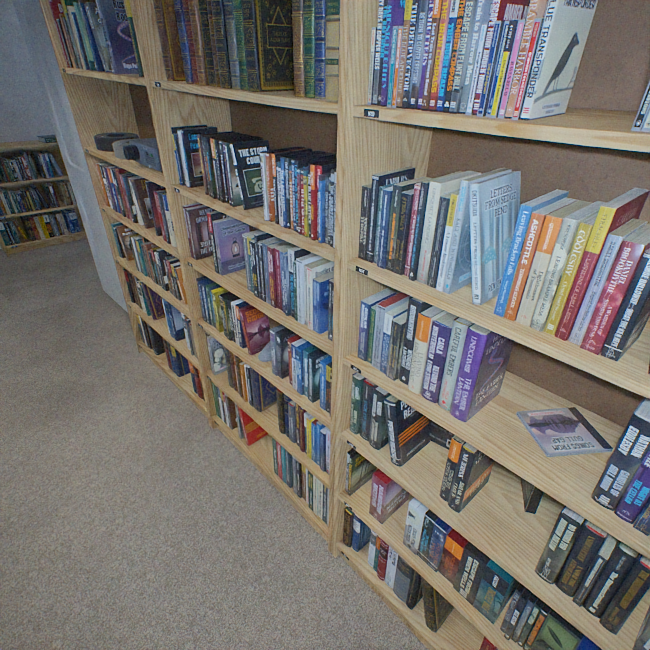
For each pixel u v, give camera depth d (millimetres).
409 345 1036
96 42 1701
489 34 673
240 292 1511
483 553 1130
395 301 1075
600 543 853
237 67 1144
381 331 1084
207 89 1214
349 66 839
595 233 660
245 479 1998
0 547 1730
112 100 2180
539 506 1139
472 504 1139
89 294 3502
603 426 985
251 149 1330
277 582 1616
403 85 803
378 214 962
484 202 788
